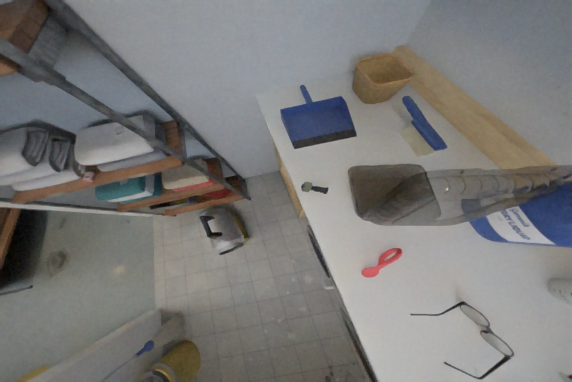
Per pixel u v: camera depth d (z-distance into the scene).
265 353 1.034
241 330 1.095
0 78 0.430
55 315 1.275
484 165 0.433
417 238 0.386
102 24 0.373
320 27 0.467
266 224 1.350
